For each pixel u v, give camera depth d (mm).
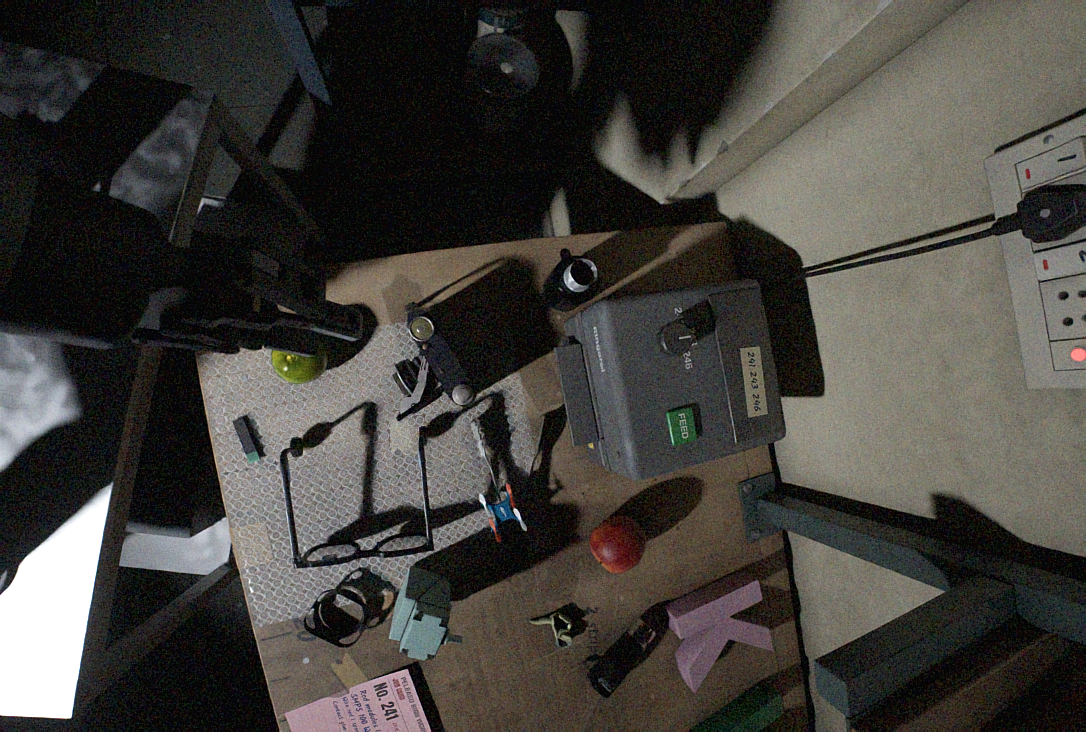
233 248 899
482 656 543
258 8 1211
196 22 1165
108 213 181
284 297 228
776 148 562
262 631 478
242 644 1133
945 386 414
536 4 686
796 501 606
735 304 478
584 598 582
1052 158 274
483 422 558
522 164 1185
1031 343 310
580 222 1095
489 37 985
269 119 1211
